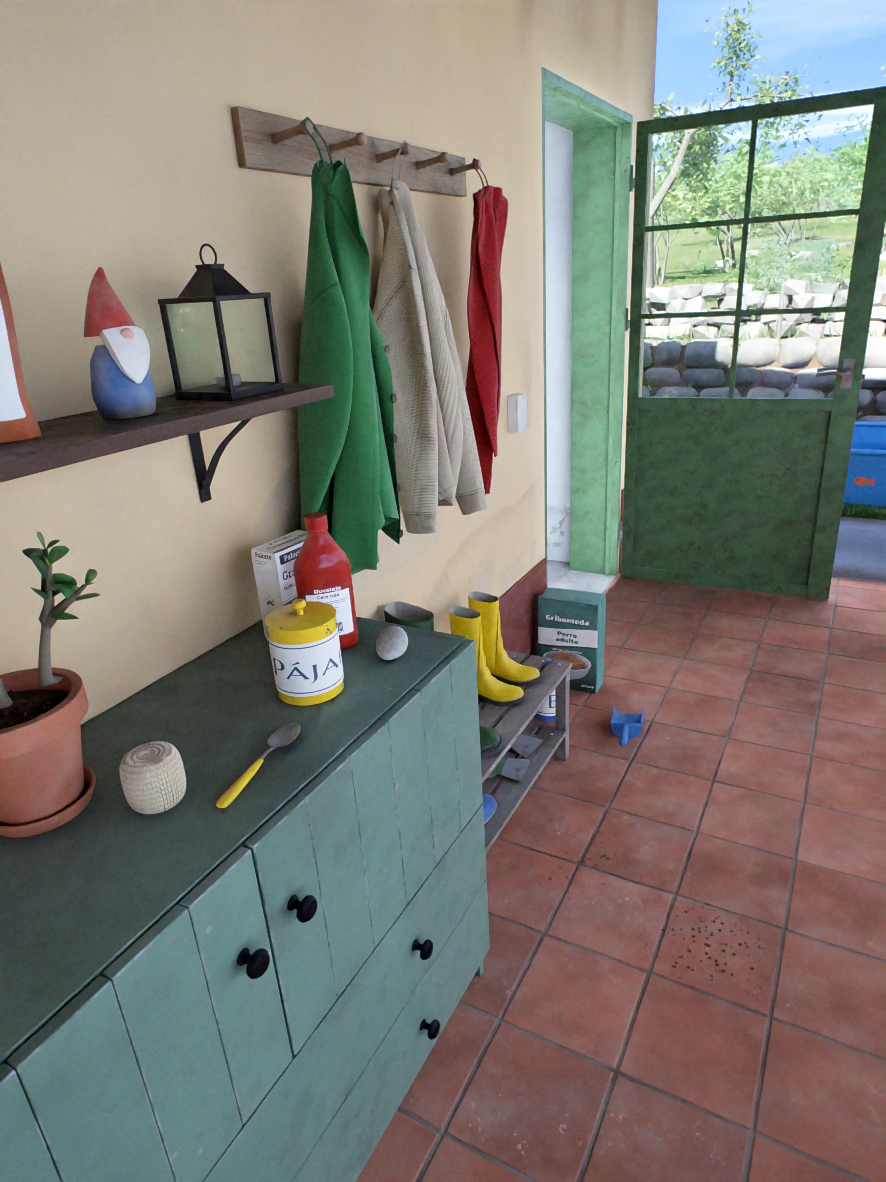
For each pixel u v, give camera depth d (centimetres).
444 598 220.1
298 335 148.9
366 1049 121.1
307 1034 105.0
